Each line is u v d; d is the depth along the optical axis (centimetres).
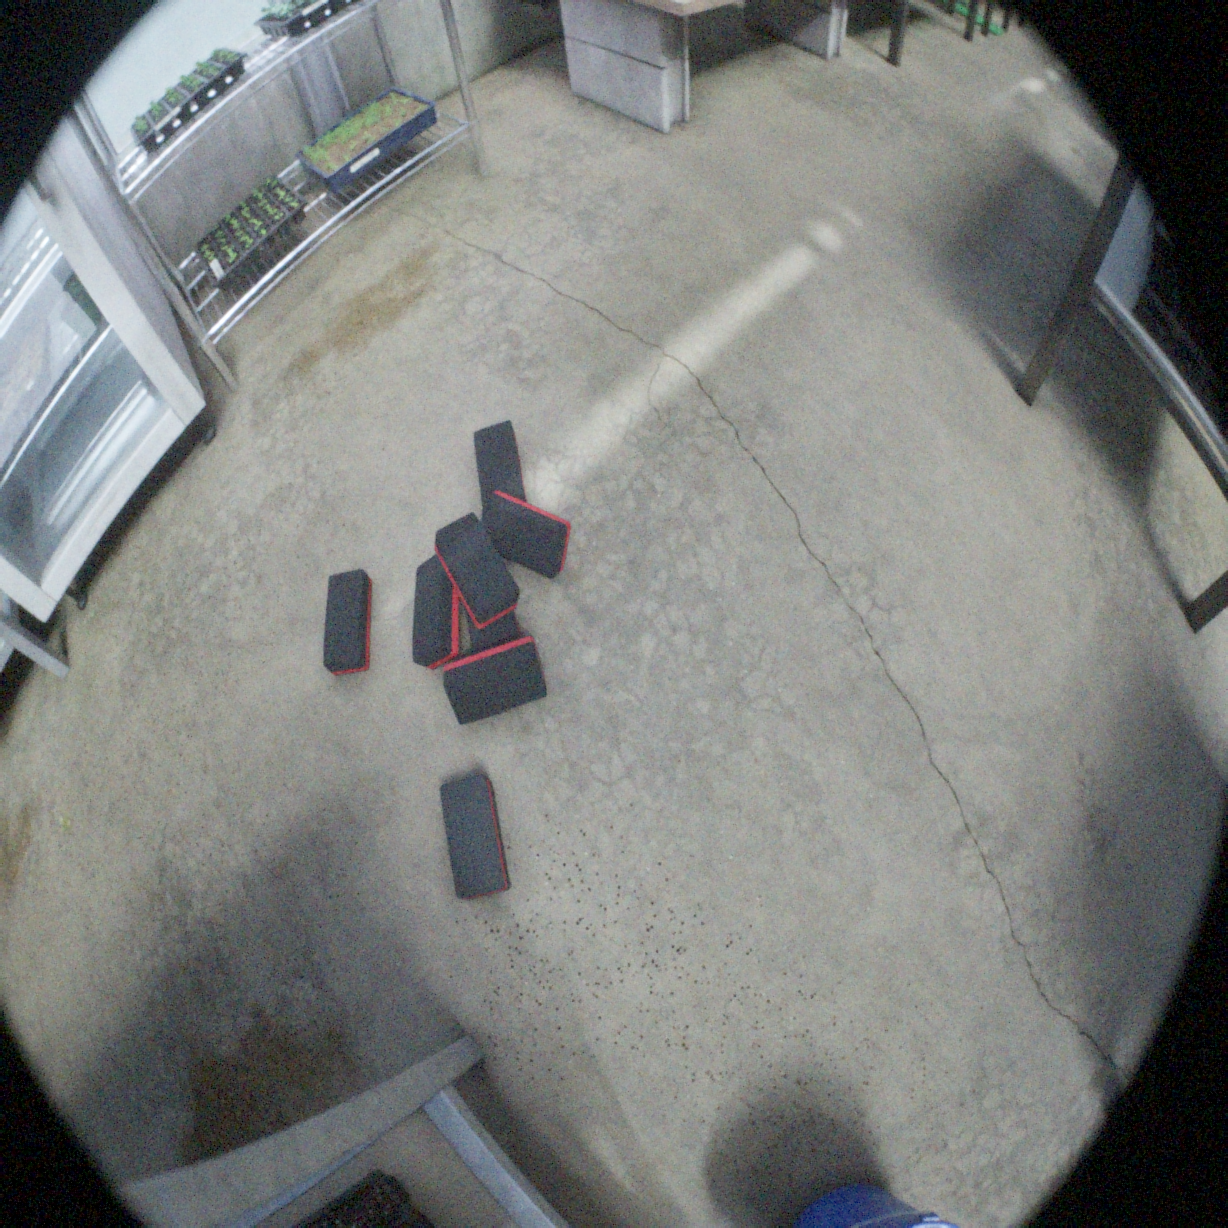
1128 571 85.7
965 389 102.7
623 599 95.9
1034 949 68.8
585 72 140.6
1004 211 122.5
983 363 104.6
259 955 82.7
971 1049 65.9
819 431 102.2
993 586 89.2
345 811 89.5
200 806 92.0
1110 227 58.5
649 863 82.8
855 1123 65.6
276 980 81.2
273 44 93.7
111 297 74.7
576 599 96.7
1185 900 62.3
